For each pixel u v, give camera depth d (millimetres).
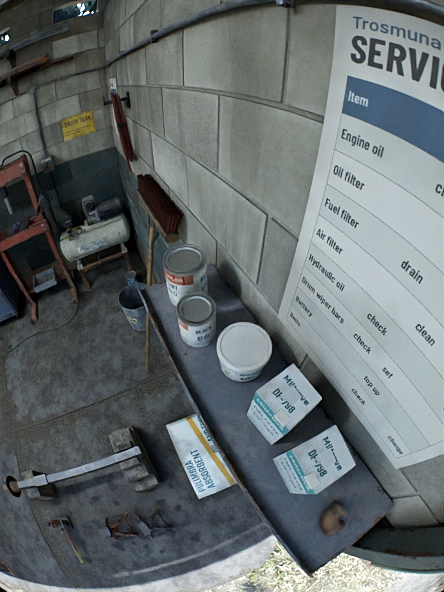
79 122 1683
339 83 217
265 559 974
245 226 558
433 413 245
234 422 495
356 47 166
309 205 359
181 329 589
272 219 467
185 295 597
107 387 1787
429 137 160
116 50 1001
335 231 334
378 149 222
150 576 834
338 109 239
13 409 1521
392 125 191
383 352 318
